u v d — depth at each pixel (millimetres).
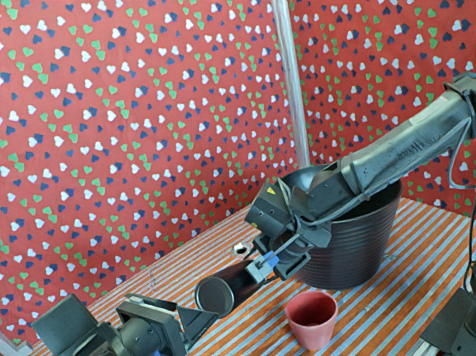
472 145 683
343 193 385
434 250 756
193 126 905
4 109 578
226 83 890
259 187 1192
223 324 761
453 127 277
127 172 856
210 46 795
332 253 628
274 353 658
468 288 602
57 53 584
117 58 673
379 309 668
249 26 823
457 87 269
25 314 856
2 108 574
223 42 809
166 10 670
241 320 755
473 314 496
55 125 672
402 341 594
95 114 719
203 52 794
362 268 675
